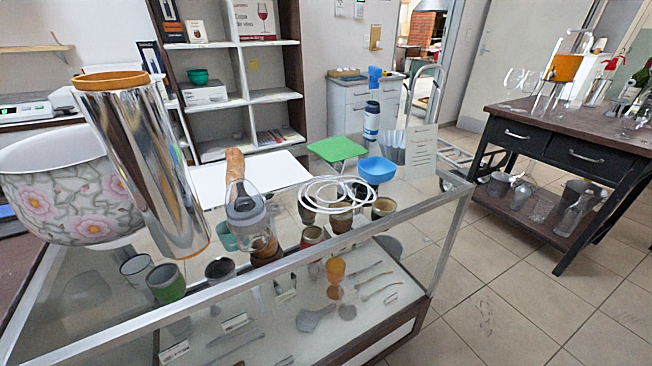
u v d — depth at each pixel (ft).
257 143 6.679
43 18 4.742
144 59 5.382
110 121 1.058
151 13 4.494
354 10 7.457
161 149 1.219
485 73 10.564
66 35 4.983
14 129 4.155
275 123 7.976
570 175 8.533
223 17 5.853
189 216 1.457
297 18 5.703
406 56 21.735
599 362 3.836
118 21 5.238
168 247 1.480
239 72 5.967
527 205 5.951
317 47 7.500
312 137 8.944
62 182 1.277
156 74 5.331
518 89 9.865
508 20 9.380
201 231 1.568
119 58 5.516
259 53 6.789
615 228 6.331
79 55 5.201
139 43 5.221
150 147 1.177
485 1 9.810
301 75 6.361
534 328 4.262
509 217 5.649
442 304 4.625
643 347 4.013
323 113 8.690
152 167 1.217
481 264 5.390
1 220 1.854
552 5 8.356
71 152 1.744
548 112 4.933
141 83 1.096
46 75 5.110
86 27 5.061
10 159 1.430
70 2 4.807
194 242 1.541
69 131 1.676
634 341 4.088
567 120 4.530
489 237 6.072
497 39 9.841
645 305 4.609
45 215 1.307
